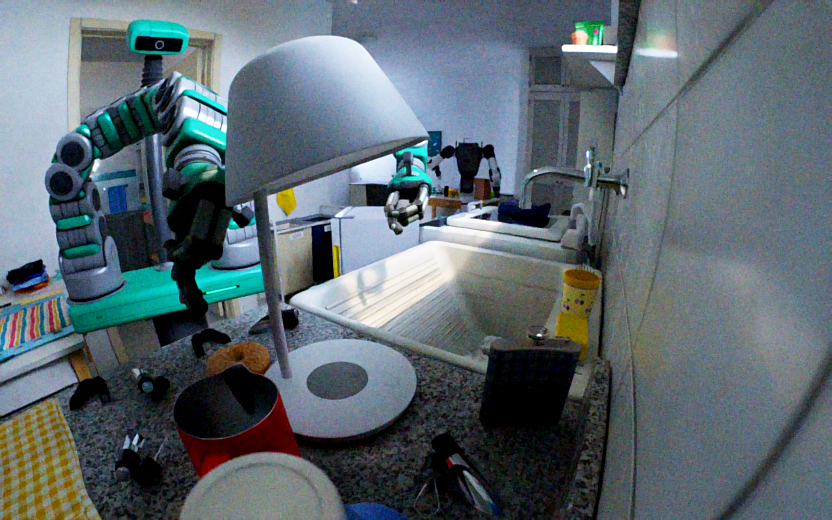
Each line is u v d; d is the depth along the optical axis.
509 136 4.750
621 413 0.200
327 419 0.304
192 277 0.288
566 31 2.621
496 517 0.218
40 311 0.723
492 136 4.890
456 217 1.165
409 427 0.320
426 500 0.236
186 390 0.204
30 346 0.541
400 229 0.595
